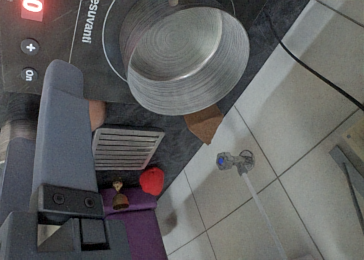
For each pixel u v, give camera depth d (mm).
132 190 735
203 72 364
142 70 347
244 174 486
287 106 439
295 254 390
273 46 465
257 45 452
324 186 358
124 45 260
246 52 278
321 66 375
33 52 272
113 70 336
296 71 423
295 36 424
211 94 337
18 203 150
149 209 750
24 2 227
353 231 310
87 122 119
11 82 296
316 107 383
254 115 518
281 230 425
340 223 328
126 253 84
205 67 365
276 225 437
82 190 91
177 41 324
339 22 346
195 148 695
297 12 410
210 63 359
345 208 324
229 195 571
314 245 360
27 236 63
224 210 581
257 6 313
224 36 324
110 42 300
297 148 413
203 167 677
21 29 248
